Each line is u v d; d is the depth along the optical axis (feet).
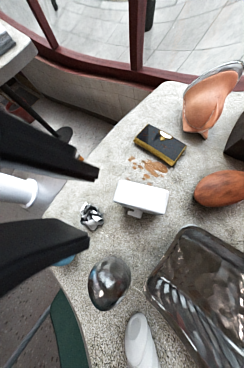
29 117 5.091
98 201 0.729
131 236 0.634
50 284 2.835
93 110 3.876
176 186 0.663
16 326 2.751
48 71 3.345
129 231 0.644
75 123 4.462
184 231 0.458
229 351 0.414
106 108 3.256
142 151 0.768
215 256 0.506
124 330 0.501
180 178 0.671
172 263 0.542
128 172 0.745
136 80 1.932
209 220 0.567
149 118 0.840
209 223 0.562
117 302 0.361
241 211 0.542
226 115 0.726
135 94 2.078
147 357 0.402
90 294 0.363
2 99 6.925
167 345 0.467
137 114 0.874
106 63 2.074
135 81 1.970
